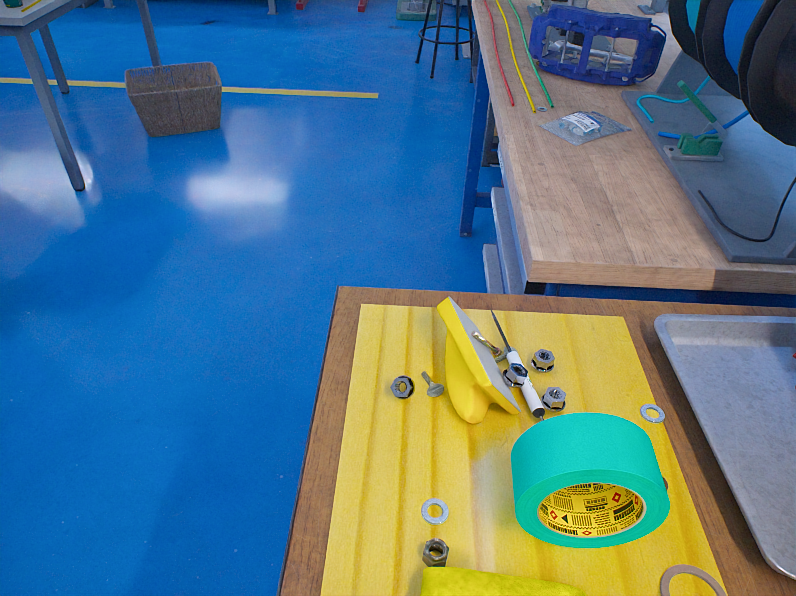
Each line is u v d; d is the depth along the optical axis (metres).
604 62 1.298
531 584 0.435
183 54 4.060
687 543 0.483
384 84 3.716
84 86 3.571
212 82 3.246
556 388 0.584
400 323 0.679
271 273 2.203
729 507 0.512
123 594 1.304
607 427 0.432
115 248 2.301
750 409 0.594
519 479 0.446
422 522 0.492
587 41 1.232
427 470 0.530
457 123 3.286
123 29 4.462
